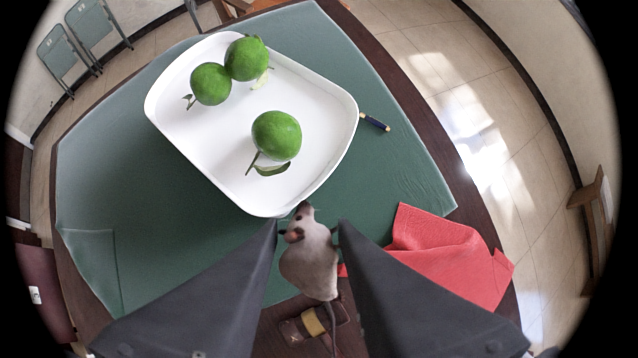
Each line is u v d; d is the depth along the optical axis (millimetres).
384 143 422
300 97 310
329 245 124
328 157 285
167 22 1666
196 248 371
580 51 628
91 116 472
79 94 1497
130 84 494
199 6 1702
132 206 394
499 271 335
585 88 728
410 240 358
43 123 1388
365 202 390
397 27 1520
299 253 120
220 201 396
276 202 266
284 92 312
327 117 302
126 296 334
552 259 947
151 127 447
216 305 57
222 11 979
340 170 408
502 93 1345
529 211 1075
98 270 345
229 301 60
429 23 1553
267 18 535
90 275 334
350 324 329
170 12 1598
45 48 809
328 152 287
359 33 512
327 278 116
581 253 899
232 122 296
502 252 349
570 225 1000
